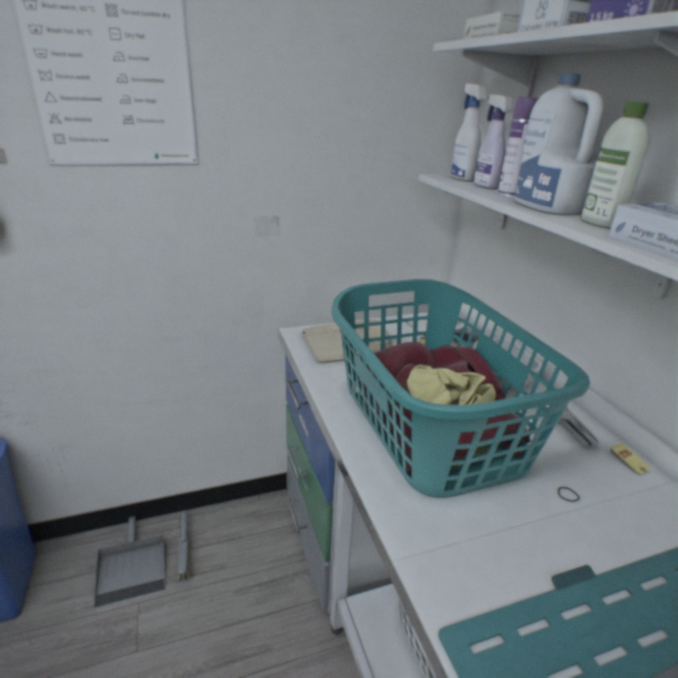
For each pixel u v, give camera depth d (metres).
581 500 1.036
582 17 1.058
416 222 1.806
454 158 1.486
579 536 0.950
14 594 1.606
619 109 1.149
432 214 1.812
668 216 0.841
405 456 1.019
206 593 1.751
